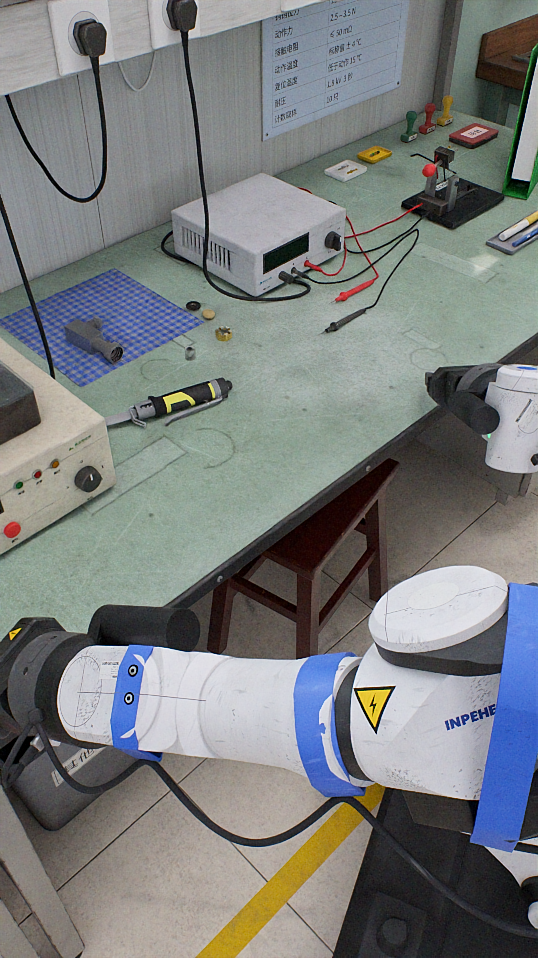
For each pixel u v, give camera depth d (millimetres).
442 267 1489
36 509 987
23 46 981
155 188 1568
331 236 1442
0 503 939
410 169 1789
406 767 422
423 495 2160
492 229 1592
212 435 1157
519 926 444
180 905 1436
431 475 2214
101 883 1463
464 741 416
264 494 1072
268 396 1220
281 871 1476
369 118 1914
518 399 926
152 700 515
